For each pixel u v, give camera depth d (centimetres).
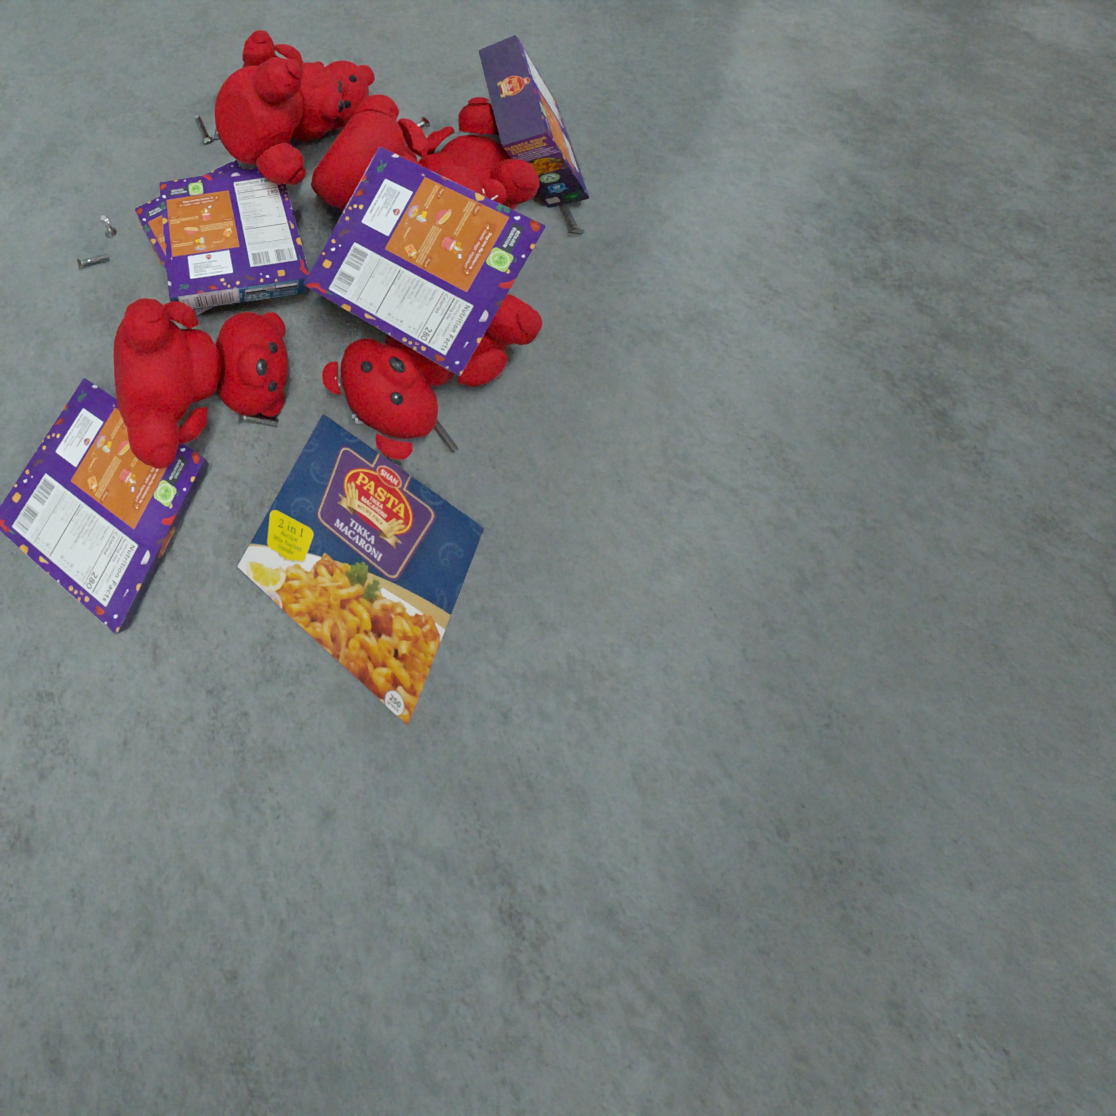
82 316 56.8
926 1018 27.6
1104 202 49.1
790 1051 27.6
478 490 43.2
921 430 41.4
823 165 55.0
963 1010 27.5
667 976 29.3
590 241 53.8
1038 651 34.1
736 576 38.1
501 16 74.0
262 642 39.7
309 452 43.2
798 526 39.2
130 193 65.4
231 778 35.9
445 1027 29.4
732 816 32.1
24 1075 30.4
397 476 41.4
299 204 61.1
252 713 37.6
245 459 46.8
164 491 43.1
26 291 59.5
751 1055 27.6
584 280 51.6
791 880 30.5
